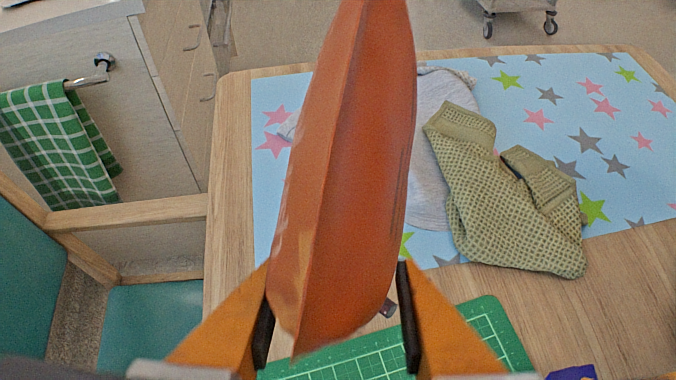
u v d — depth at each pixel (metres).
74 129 0.753
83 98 0.799
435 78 0.620
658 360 0.369
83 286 1.276
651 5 2.574
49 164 0.827
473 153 0.513
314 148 0.059
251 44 2.174
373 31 0.063
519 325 0.412
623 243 0.467
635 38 2.222
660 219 0.485
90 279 1.293
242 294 0.084
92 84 0.698
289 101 0.658
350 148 0.055
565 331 0.403
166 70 0.847
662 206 0.499
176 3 0.965
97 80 0.694
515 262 0.441
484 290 0.441
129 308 0.756
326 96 0.063
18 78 0.722
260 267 0.094
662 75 0.704
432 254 0.473
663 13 2.499
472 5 2.419
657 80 0.692
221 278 0.462
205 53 1.281
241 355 0.067
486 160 0.518
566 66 0.711
